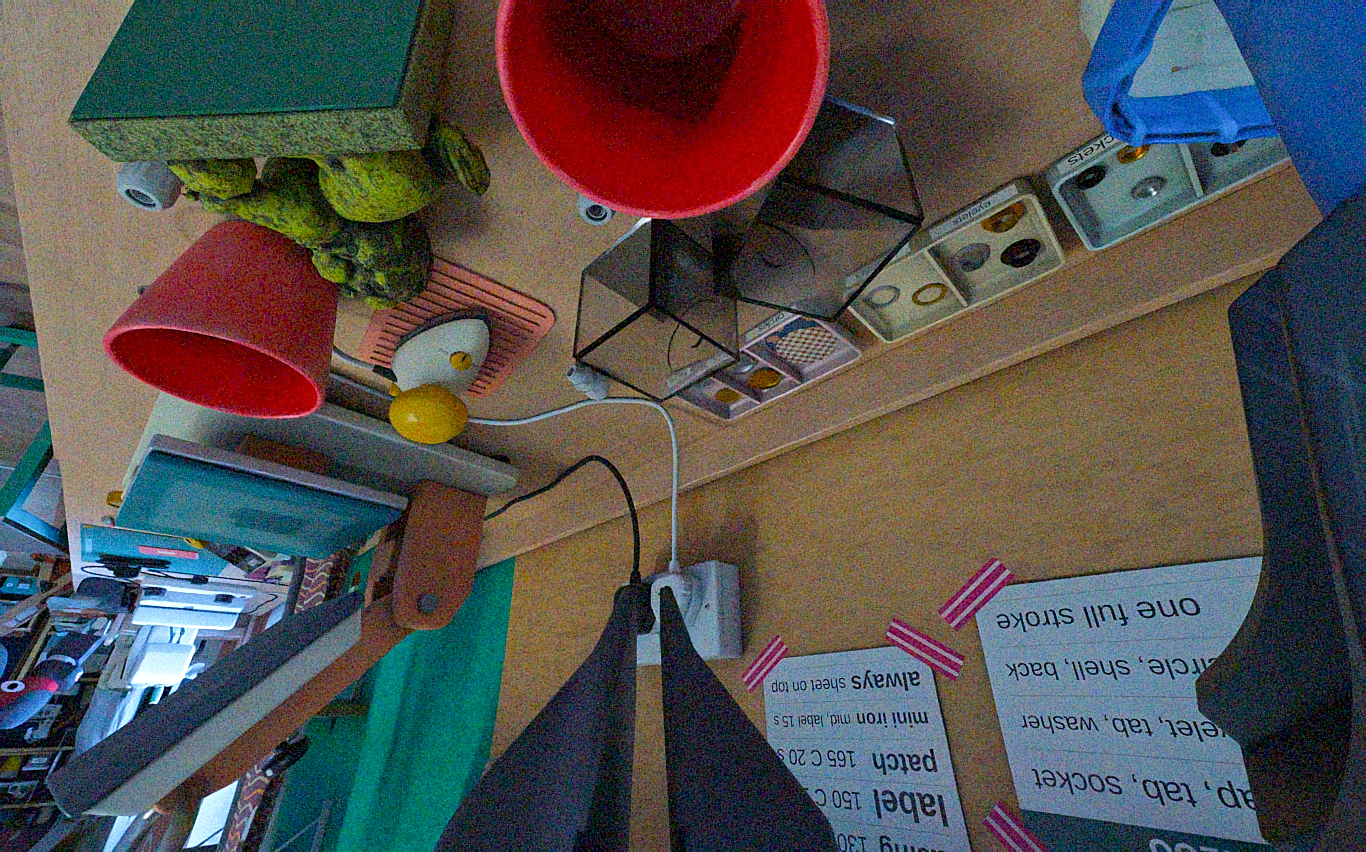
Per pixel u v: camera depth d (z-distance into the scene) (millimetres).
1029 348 389
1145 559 319
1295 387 86
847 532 466
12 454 2753
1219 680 156
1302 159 98
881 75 272
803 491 513
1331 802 118
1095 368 369
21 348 1970
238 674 424
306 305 348
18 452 2733
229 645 3041
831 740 415
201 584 1763
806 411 521
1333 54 93
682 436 620
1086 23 173
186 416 520
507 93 184
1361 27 89
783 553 507
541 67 201
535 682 735
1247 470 301
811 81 183
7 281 1672
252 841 768
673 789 88
